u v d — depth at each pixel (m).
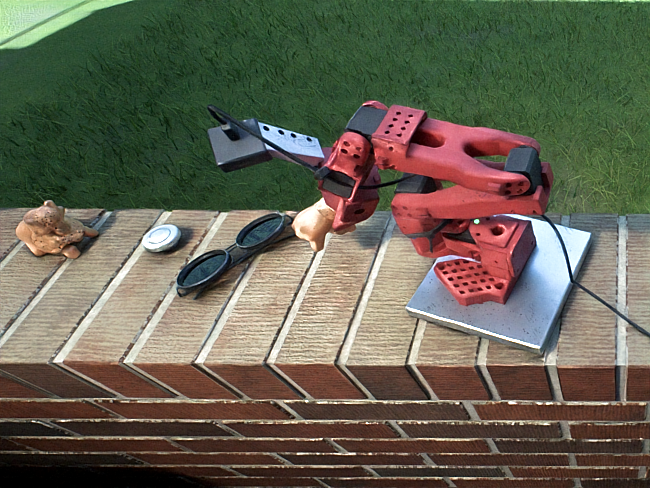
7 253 0.619
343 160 0.446
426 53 2.765
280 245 0.630
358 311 0.578
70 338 0.553
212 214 0.660
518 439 0.724
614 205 2.028
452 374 0.552
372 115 0.453
